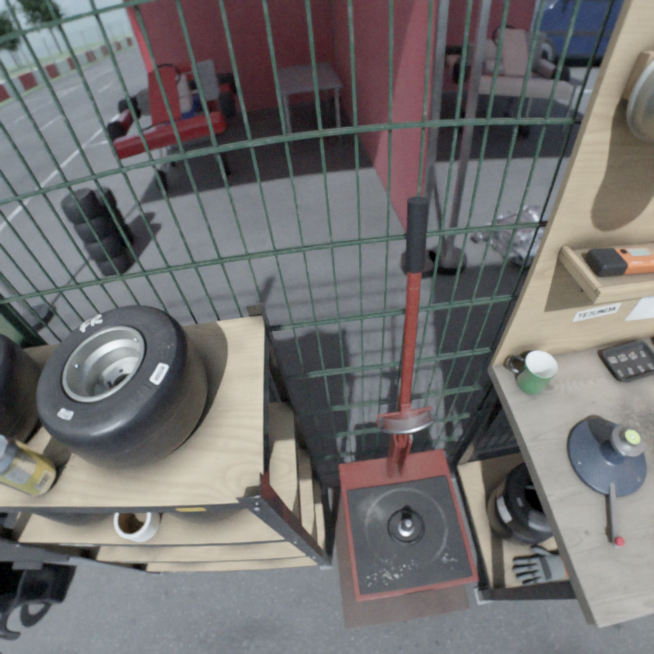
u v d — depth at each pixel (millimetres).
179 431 490
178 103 2804
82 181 474
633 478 648
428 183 1984
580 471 683
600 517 625
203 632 1171
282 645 1134
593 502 647
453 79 3389
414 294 609
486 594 1106
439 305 778
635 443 612
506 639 1076
